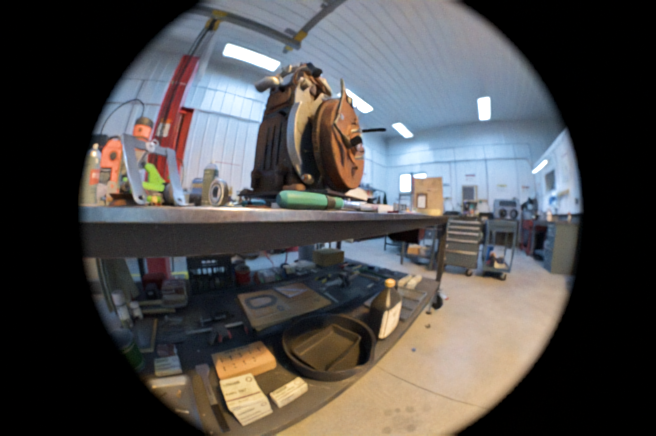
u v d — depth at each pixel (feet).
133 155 0.691
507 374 1.209
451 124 16.009
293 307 3.077
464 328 3.082
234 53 6.688
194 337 1.698
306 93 1.236
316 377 1.424
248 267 4.184
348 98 1.460
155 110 5.852
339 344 2.115
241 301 3.007
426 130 18.832
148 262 3.552
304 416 0.968
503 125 11.539
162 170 3.838
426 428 0.936
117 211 0.210
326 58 9.278
